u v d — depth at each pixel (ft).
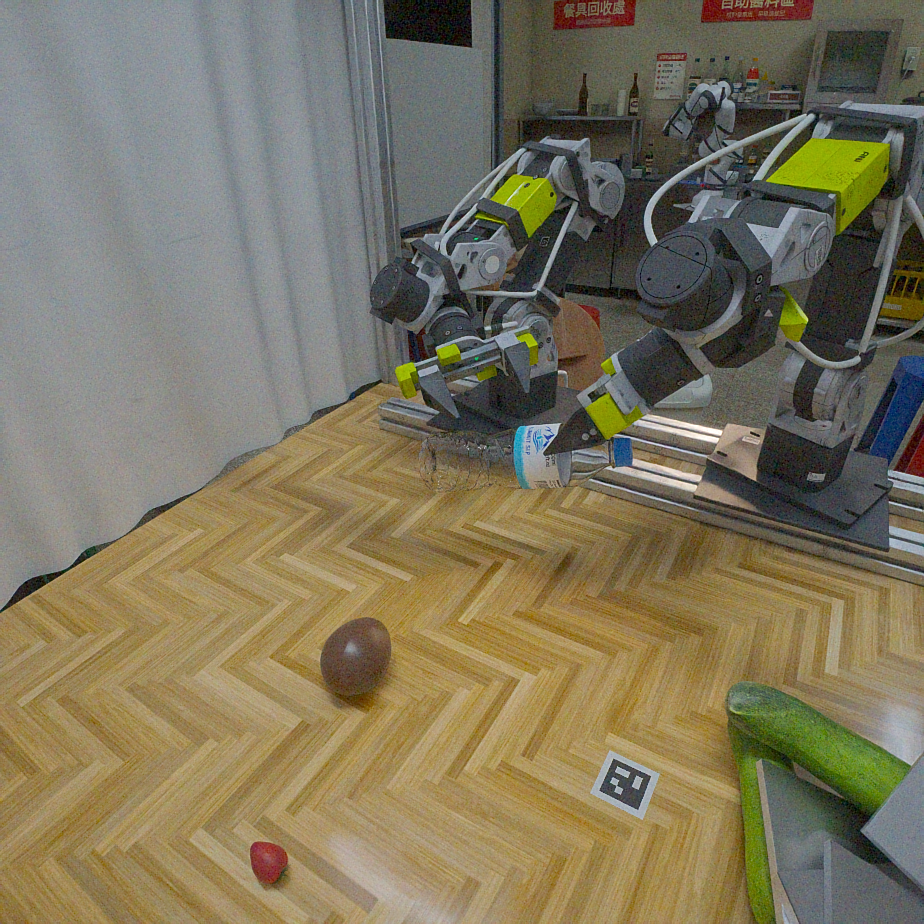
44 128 1.770
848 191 1.439
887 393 7.738
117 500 2.304
